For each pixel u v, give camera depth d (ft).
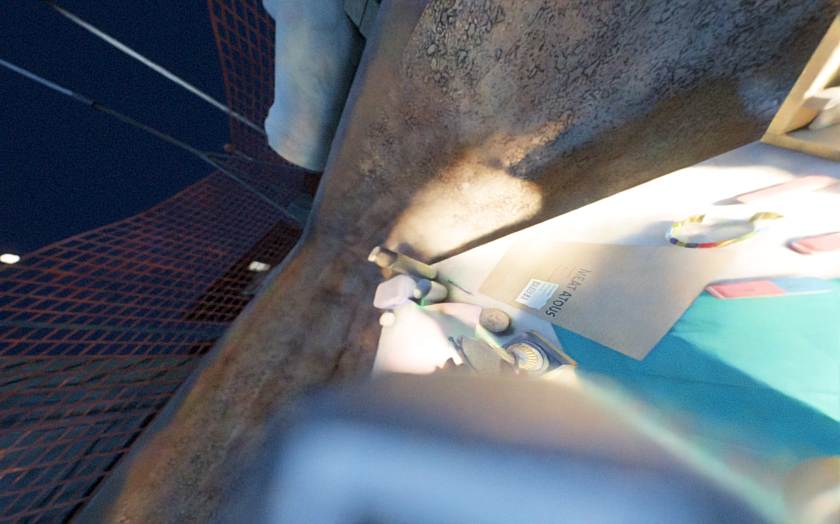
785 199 0.613
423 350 1.575
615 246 0.895
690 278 0.673
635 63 1.432
